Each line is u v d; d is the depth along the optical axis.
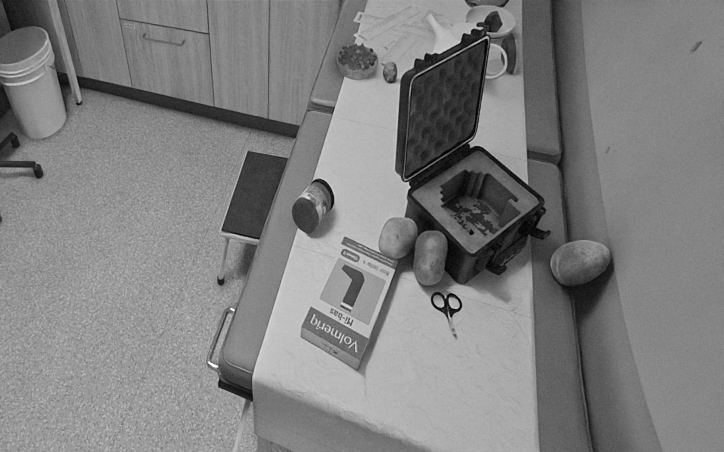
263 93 2.183
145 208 2.141
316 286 0.934
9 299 1.910
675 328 0.688
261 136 2.360
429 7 1.494
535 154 1.109
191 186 2.199
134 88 2.558
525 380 0.795
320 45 1.940
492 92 1.233
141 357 1.719
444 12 1.472
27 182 2.296
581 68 1.201
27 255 2.034
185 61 2.250
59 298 1.895
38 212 2.175
